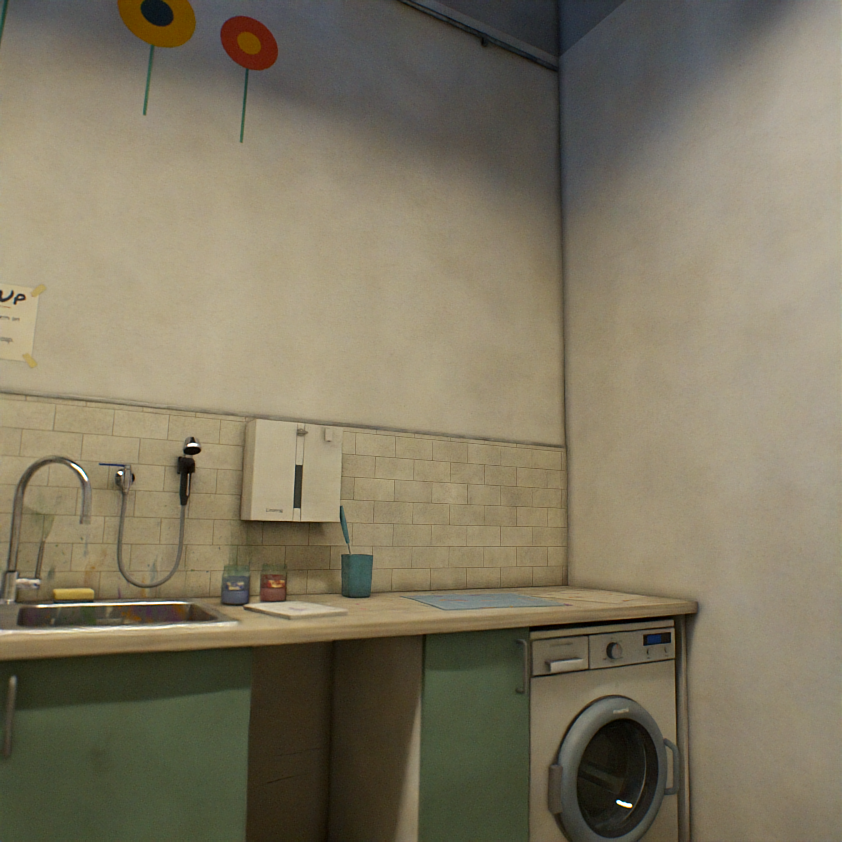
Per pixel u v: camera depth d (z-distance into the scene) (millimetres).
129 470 1846
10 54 1876
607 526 2492
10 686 1178
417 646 1677
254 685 2000
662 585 2245
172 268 2037
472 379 2546
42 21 1931
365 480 2262
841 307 1806
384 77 2523
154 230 2024
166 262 2030
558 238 2868
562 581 2630
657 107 2465
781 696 1844
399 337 2409
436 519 2380
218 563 1987
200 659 1382
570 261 2820
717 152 2212
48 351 1837
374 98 2487
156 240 2023
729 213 2151
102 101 1992
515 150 2810
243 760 1397
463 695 1681
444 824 1609
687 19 2372
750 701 1923
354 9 2494
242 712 1409
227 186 2157
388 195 2463
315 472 2055
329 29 2427
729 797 1945
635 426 2420
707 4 2297
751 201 2083
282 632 1444
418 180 2539
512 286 2704
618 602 2049
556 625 1967
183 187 2085
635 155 2544
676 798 2044
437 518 2383
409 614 1701
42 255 1858
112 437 1885
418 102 2588
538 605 1939
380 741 1798
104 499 1854
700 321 2214
